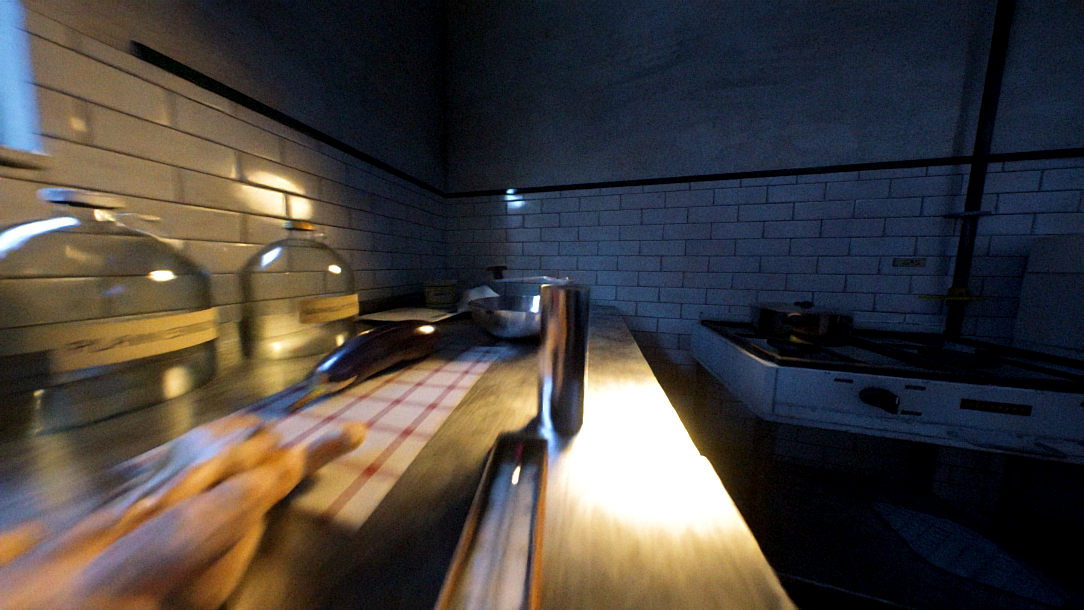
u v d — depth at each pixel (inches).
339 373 11.41
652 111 36.12
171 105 15.89
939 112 28.71
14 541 3.80
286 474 6.04
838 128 31.06
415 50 36.71
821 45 30.88
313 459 6.96
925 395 17.39
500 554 5.22
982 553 22.18
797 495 28.02
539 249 41.81
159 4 15.34
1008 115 27.37
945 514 26.01
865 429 18.38
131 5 14.43
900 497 27.89
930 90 28.76
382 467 7.62
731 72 33.40
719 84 33.84
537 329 18.81
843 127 30.93
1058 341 24.50
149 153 15.13
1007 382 16.42
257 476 4.73
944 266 29.48
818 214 32.11
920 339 24.97
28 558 3.41
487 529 5.72
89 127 13.33
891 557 22.10
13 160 11.09
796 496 27.89
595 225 39.25
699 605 4.62
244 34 19.05
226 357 16.35
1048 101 26.57
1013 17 26.75
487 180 43.36
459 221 45.20
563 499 6.68
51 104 12.37
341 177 26.64
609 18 36.64
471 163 43.88
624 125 37.20
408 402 11.22
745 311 34.95
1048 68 26.40
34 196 12.08
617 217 38.31
